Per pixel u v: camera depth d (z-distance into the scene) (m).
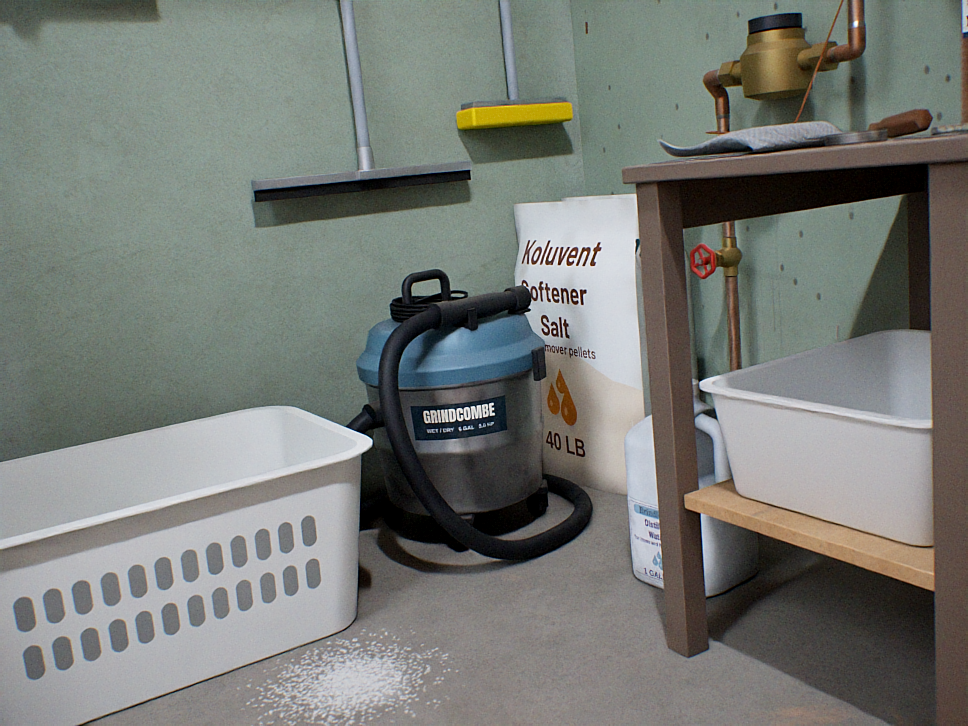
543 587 1.484
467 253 2.023
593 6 2.032
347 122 1.849
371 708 1.190
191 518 1.236
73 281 1.620
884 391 1.336
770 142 1.024
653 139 1.954
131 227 1.660
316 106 1.813
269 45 1.753
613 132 2.052
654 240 1.138
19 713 1.171
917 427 0.912
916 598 1.328
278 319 1.818
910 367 1.335
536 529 1.725
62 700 1.196
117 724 1.213
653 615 1.357
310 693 1.240
